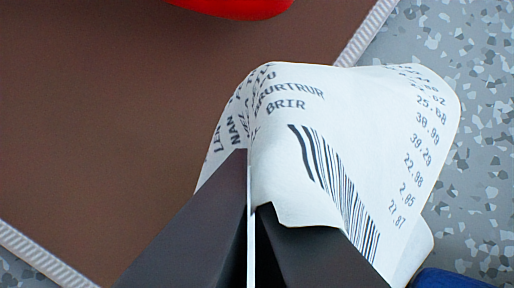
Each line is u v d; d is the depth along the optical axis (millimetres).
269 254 103
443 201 248
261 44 255
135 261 97
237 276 108
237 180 115
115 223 239
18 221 238
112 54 252
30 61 251
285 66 135
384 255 150
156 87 250
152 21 256
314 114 126
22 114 246
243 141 146
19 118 246
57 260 236
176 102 249
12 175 241
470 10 265
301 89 129
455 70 259
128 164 244
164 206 241
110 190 241
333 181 122
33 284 237
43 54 251
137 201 241
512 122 255
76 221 239
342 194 127
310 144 119
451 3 265
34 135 245
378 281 93
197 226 104
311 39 256
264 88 129
